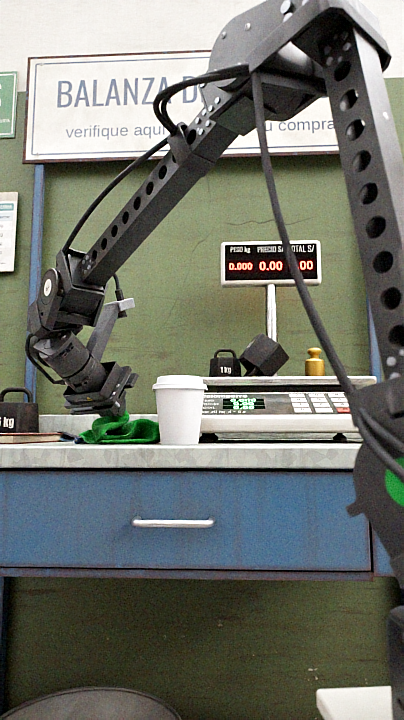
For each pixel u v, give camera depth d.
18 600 1.253
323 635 1.205
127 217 0.648
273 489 0.692
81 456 0.702
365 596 1.212
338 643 1.201
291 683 1.195
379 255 0.387
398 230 0.350
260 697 1.194
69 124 1.369
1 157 1.417
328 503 0.686
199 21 1.441
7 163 1.413
